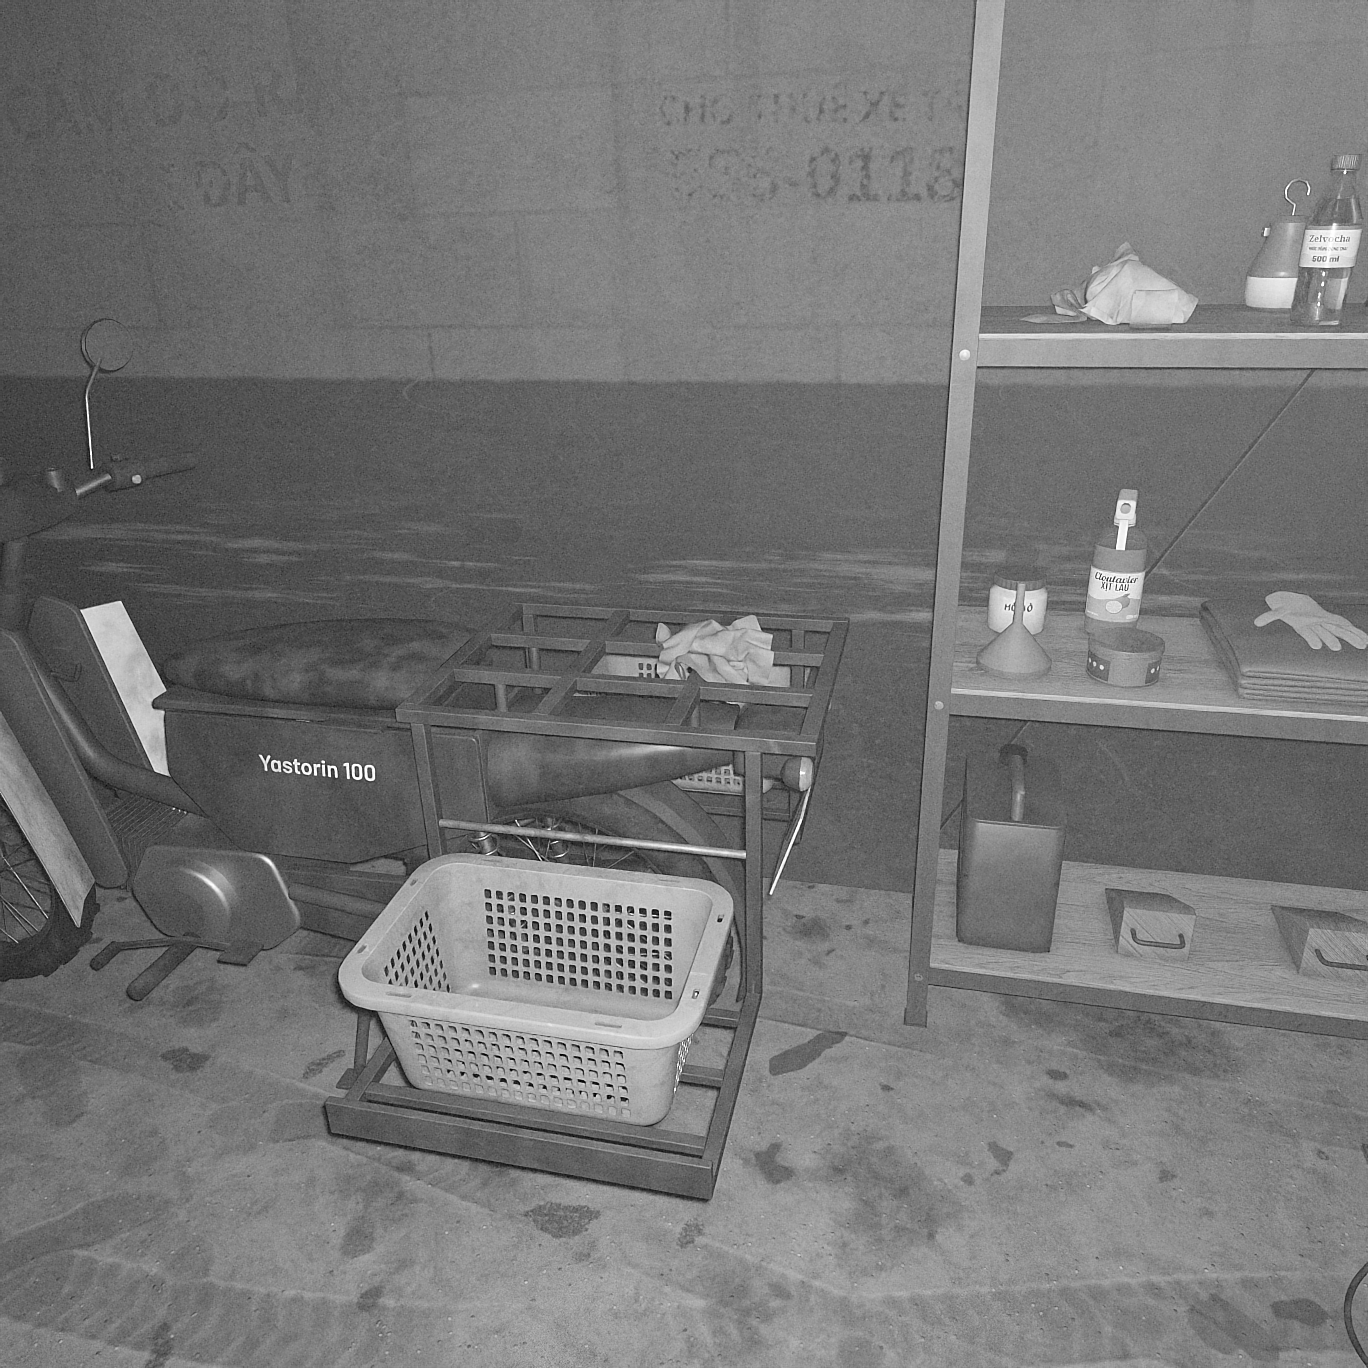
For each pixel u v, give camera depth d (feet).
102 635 6.597
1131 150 5.699
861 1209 5.442
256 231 6.970
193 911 6.061
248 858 5.966
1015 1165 5.658
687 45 5.977
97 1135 6.020
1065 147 5.762
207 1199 5.611
